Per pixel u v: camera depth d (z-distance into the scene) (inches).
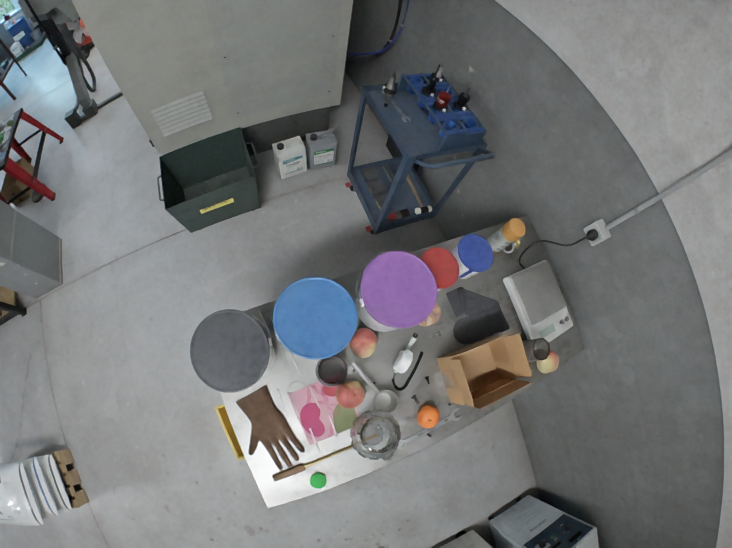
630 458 33.24
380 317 28.51
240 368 26.26
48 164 72.72
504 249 40.08
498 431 66.91
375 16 58.38
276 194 75.92
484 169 52.55
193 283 68.66
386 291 29.14
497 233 35.37
